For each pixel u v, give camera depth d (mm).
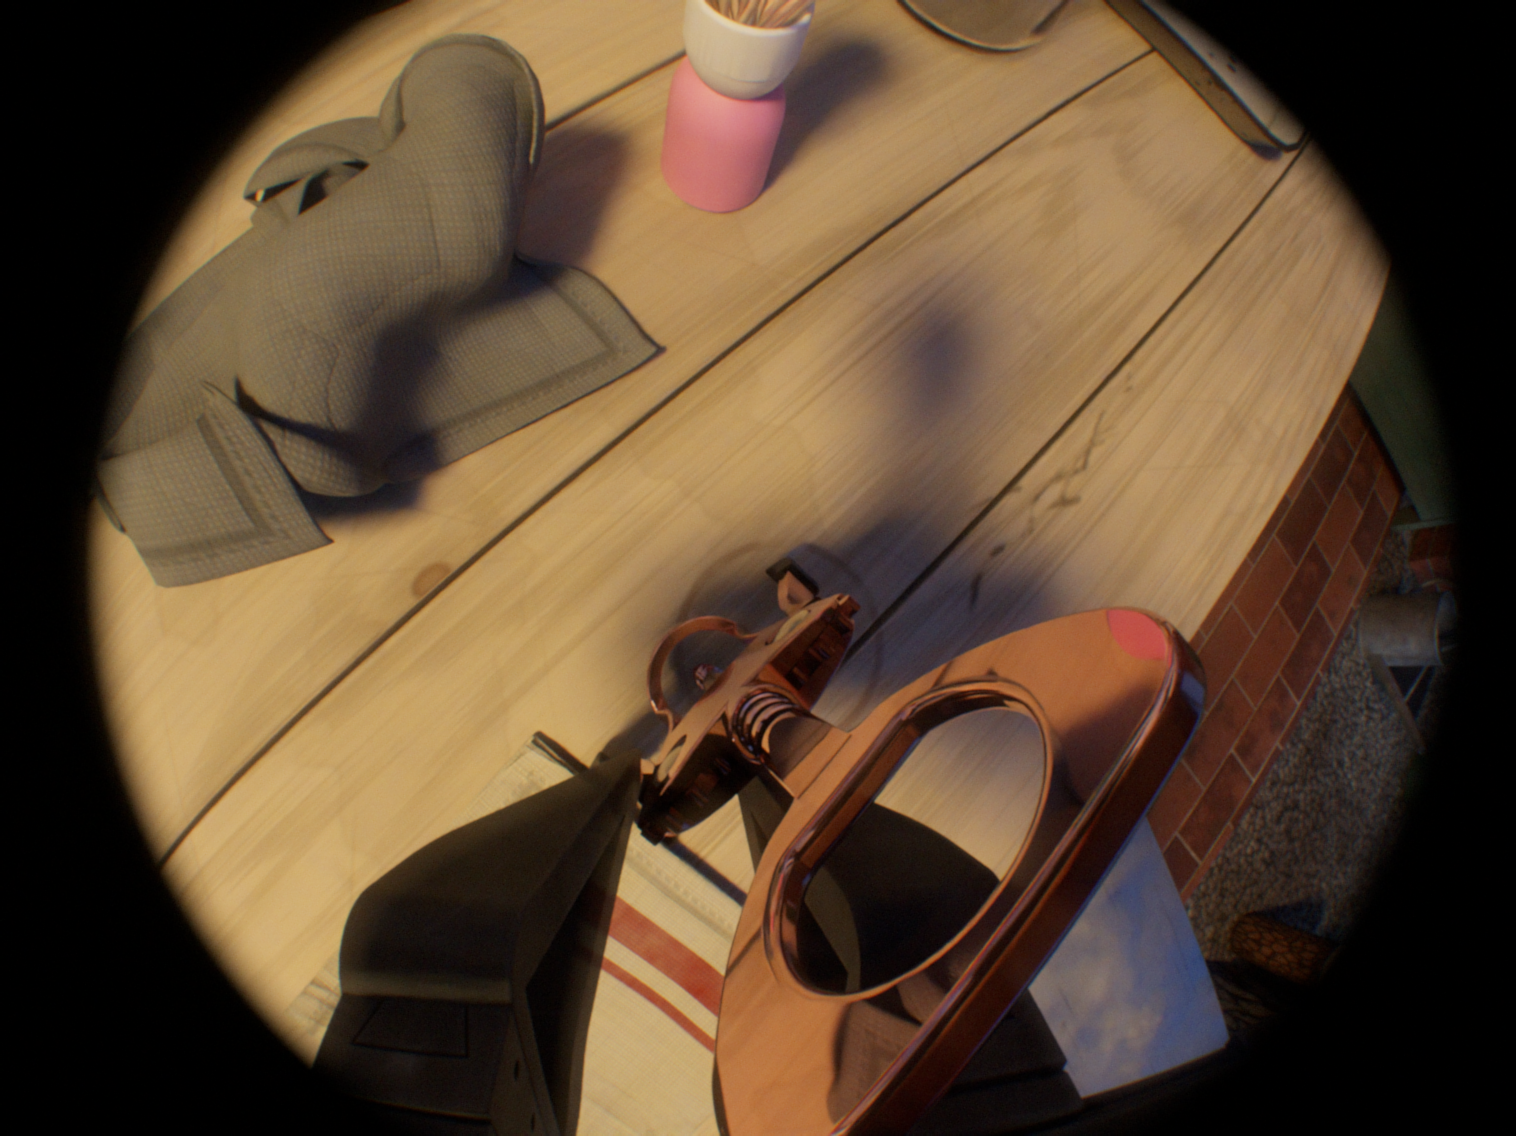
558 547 201
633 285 215
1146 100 293
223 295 139
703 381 218
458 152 140
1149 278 275
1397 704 1176
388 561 187
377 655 184
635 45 223
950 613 232
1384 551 1424
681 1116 182
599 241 213
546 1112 65
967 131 258
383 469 173
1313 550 1337
